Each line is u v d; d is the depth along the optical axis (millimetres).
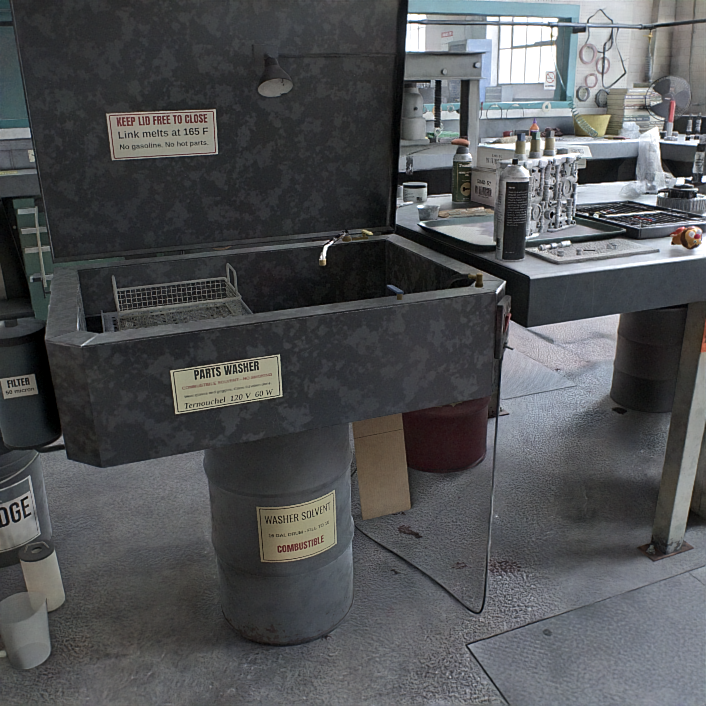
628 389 2914
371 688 1581
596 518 2192
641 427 2772
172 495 2374
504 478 2435
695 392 1815
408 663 1650
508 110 5617
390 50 1787
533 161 1725
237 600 1705
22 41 1488
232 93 1697
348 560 1765
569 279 1505
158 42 1587
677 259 1601
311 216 1920
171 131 1687
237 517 1602
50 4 1475
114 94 1603
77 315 1314
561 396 3070
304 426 1353
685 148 4877
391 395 1401
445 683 1590
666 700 1521
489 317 1425
